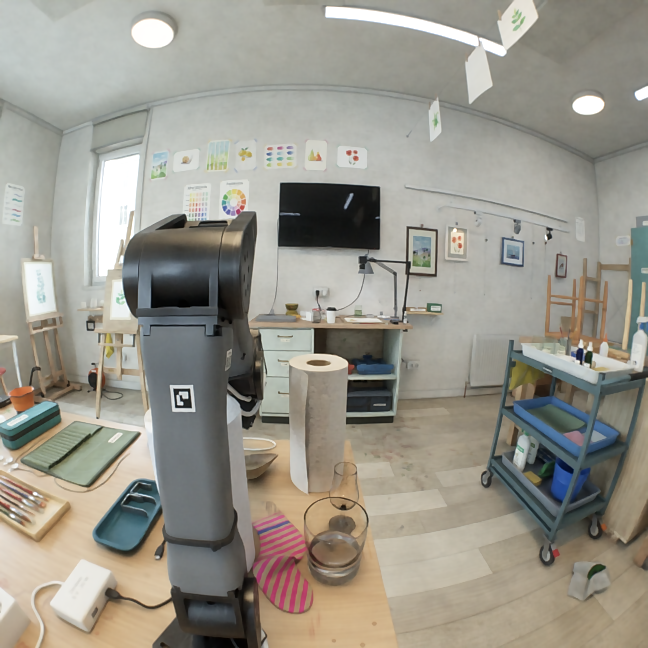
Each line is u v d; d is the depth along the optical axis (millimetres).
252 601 180
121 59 1596
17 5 538
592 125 1948
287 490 523
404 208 2678
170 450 170
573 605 592
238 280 177
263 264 2711
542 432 1101
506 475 1280
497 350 2829
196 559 166
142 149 2476
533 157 2613
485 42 1448
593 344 1302
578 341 1535
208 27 1522
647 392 769
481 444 1983
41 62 1170
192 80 2177
